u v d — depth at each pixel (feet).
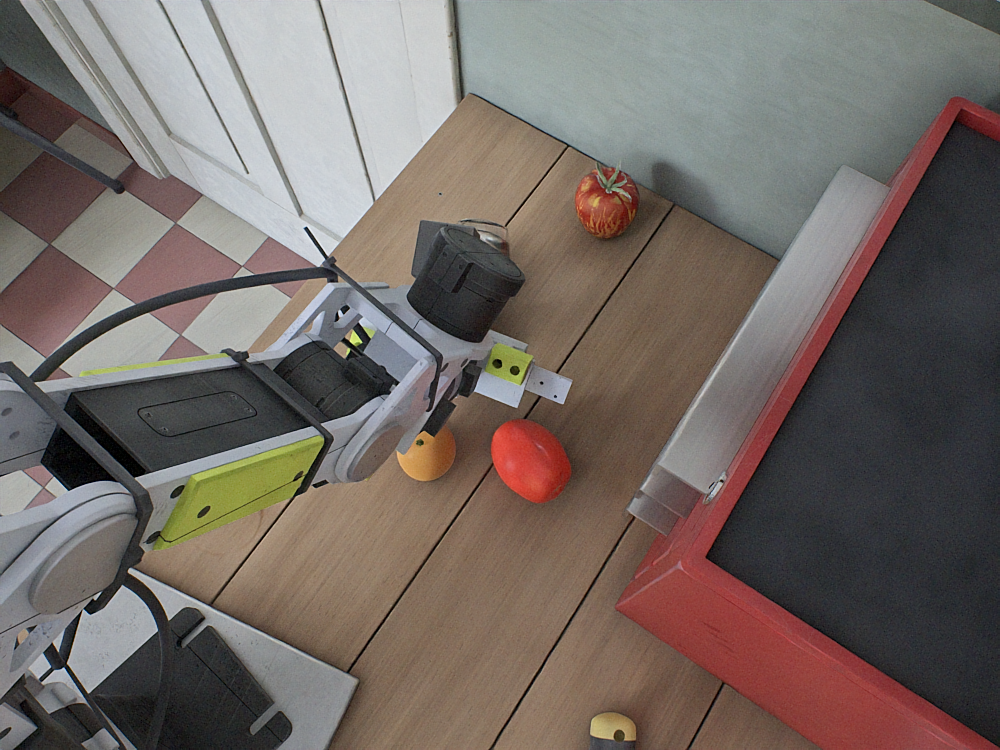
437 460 2.060
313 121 3.770
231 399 1.186
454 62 2.555
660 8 1.919
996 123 1.537
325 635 2.034
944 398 1.361
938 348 1.395
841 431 1.340
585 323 2.356
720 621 1.419
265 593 2.074
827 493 1.301
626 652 2.014
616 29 2.060
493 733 1.946
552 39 2.235
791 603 1.237
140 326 5.547
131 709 1.778
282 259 5.736
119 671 1.931
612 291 2.397
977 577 1.249
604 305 2.400
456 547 2.115
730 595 1.223
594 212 2.294
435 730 1.949
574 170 2.557
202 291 1.388
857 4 1.611
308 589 2.077
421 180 2.547
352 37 2.924
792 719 1.823
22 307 5.608
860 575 1.252
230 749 1.866
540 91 2.459
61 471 1.028
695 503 1.613
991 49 1.523
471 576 2.086
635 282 2.405
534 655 2.013
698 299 2.382
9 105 6.261
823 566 1.257
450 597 2.067
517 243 2.458
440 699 1.976
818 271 1.572
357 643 2.026
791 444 1.332
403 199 2.521
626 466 2.193
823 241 1.597
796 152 2.038
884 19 1.603
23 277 5.698
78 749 1.226
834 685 1.303
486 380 1.997
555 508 2.152
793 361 1.440
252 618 2.051
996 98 1.597
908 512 1.288
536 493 2.018
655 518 1.810
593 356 2.316
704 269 2.420
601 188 2.300
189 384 1.157
